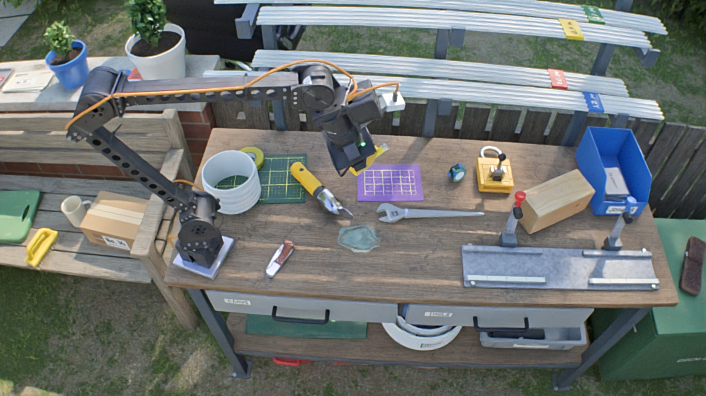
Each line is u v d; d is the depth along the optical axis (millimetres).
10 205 1778
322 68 884
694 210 2140
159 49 1697
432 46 3151
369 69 1255
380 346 1659
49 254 1674
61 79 1736
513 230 1254
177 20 2078
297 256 1266
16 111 1837
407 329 1632
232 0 1104
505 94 1208
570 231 1316
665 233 1647
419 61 1276
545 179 1432
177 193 1064
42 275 2087
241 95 881
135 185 1883
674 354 1544
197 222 1093
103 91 801
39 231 1628
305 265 1250
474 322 1273
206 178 1338
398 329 1600
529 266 1239
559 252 1264
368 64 1274
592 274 1221
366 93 904
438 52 1288
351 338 1677
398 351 1648
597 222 1334
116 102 813
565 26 1051
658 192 2038
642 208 1318
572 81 1249
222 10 1849
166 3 1875
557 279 1214
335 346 1658
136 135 1722
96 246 1702
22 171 2155
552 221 1311
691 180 1955
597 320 1867
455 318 1298
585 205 1339
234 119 1896
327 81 867
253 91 891
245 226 1322
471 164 1466
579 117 1422
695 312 1444
